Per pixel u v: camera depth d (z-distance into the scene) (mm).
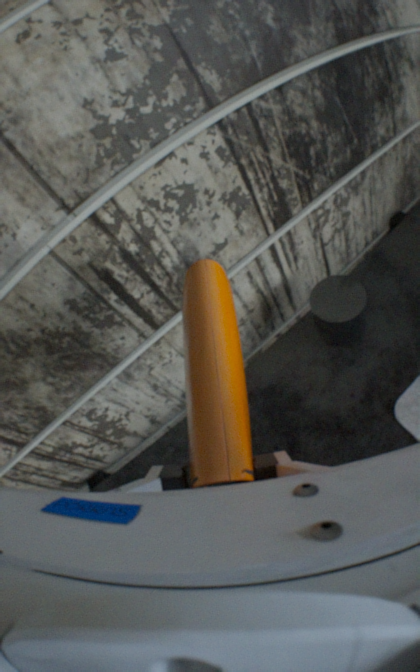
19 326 217
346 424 285
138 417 363
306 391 323
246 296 339
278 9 163
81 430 323
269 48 185
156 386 347
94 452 359
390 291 340
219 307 130
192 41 159
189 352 127
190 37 157
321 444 285
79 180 183
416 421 252
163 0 130
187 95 184
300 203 300
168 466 118
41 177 168
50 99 142
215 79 185
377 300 342
